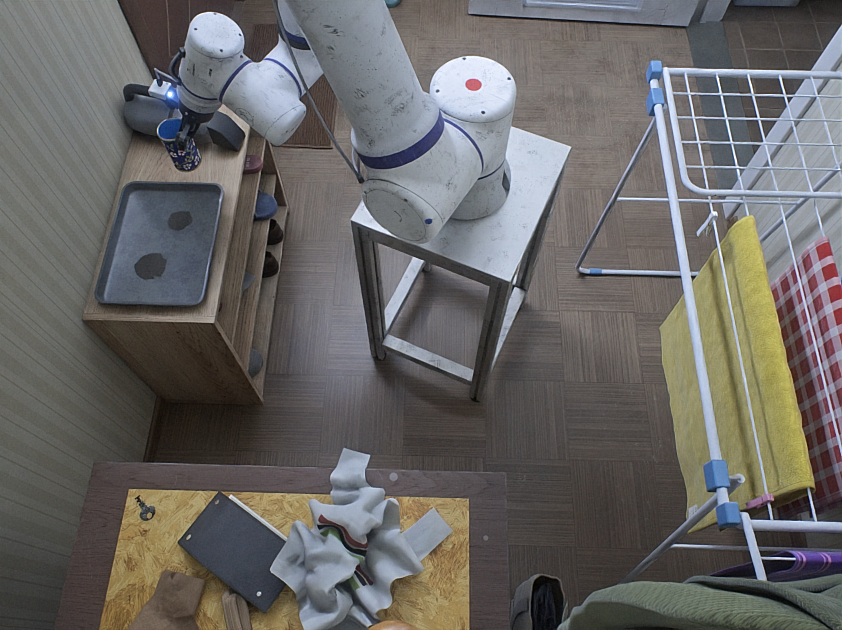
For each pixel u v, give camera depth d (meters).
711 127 2.525
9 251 1.286
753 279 1.225
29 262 1.352
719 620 0.429
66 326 1.497
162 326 1.579
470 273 1.433
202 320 1.557
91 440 1.623
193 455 1.989
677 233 1.260
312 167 2.449
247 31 2.749
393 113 1.081
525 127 2.531
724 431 1.317
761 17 2.786
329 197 2.391
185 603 1.058
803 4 2.820
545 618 1.546
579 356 2.127
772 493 1.138
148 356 1.742
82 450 1.581
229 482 1.156
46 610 1.446
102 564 1.098
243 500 1.141
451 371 1.954
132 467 1.167
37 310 1.384
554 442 2.006
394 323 2.176
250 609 1.068
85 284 1.576
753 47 2.712
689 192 2.401
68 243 1.497
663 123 1.373
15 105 1.294
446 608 1.068
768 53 2.697
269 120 1.316
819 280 1.247
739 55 2.693
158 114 1.701
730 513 1.017
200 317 1.561
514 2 2.710
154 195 1.705
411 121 1.105
